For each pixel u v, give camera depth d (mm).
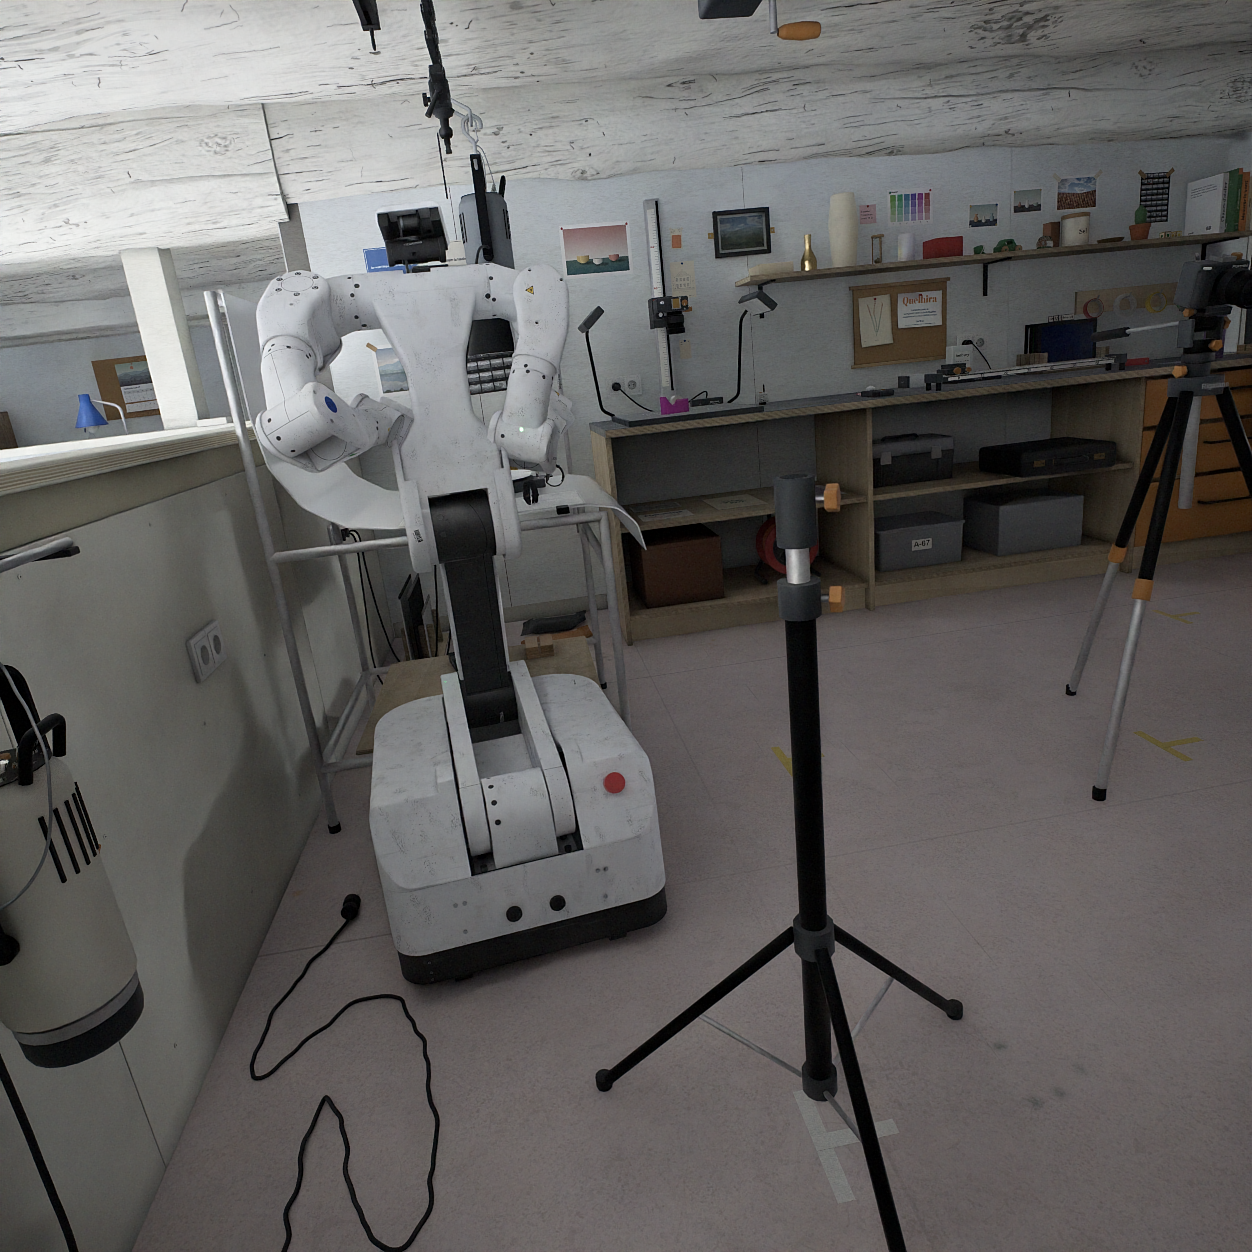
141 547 1421
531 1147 1188
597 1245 1042
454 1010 1471
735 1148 1153
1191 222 3691
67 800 779
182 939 1367
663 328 3465
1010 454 3362
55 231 3092
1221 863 1630
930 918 1571
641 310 3532
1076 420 3733
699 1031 1365
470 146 3214
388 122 3146
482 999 1490
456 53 2321
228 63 2255
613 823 1506
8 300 5096
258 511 1879
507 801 1457
